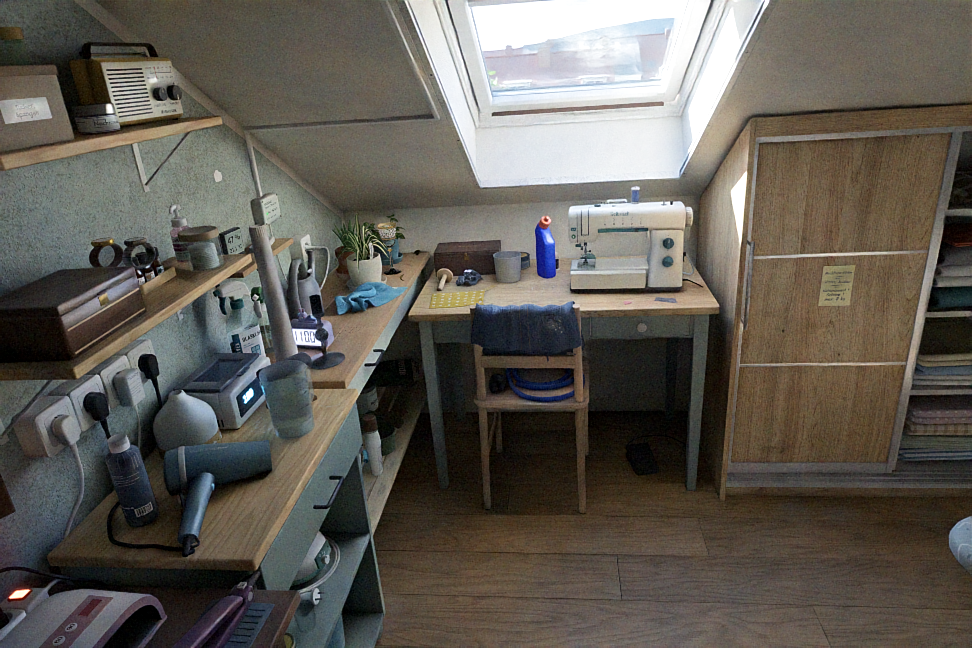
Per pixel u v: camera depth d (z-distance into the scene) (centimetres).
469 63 210.9
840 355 213.1
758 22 139.2
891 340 209.4
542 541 220.3
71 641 87.3
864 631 178.6
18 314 95.5
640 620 187.1
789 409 222.5
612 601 194.3
